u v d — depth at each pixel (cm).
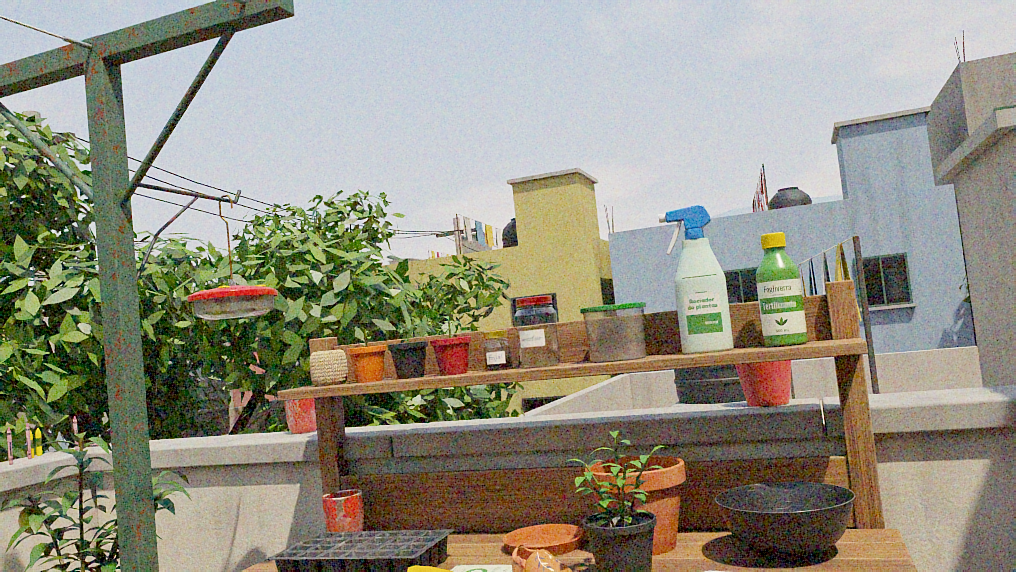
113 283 123.8
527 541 145.2
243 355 337.8
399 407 385.0
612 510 117.1
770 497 133.6
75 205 404.5
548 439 155.9
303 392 158.0
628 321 150.5
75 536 194.6
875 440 137.3
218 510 185.8
